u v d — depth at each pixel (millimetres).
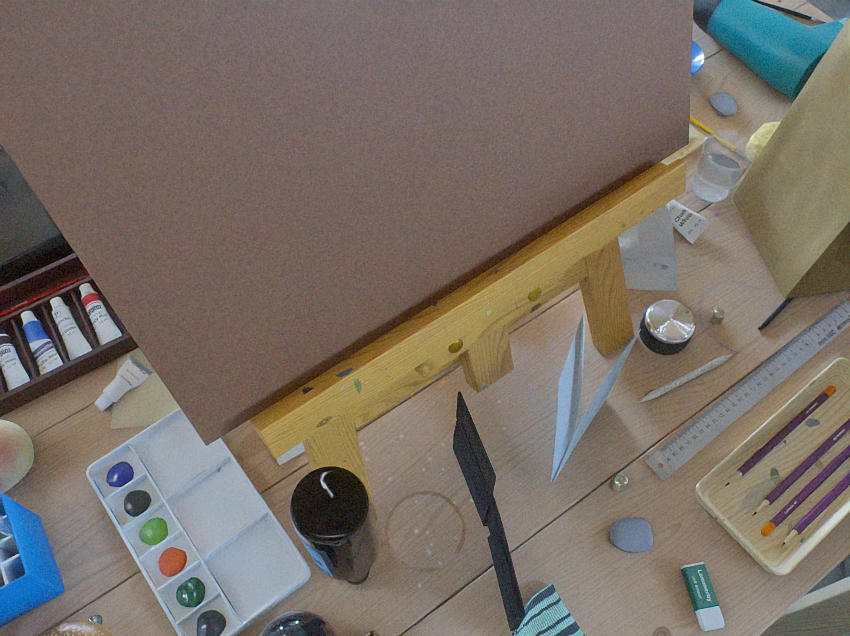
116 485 746
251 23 407
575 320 849
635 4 559
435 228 557
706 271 882
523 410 794
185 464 759
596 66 568
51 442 776
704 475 758
